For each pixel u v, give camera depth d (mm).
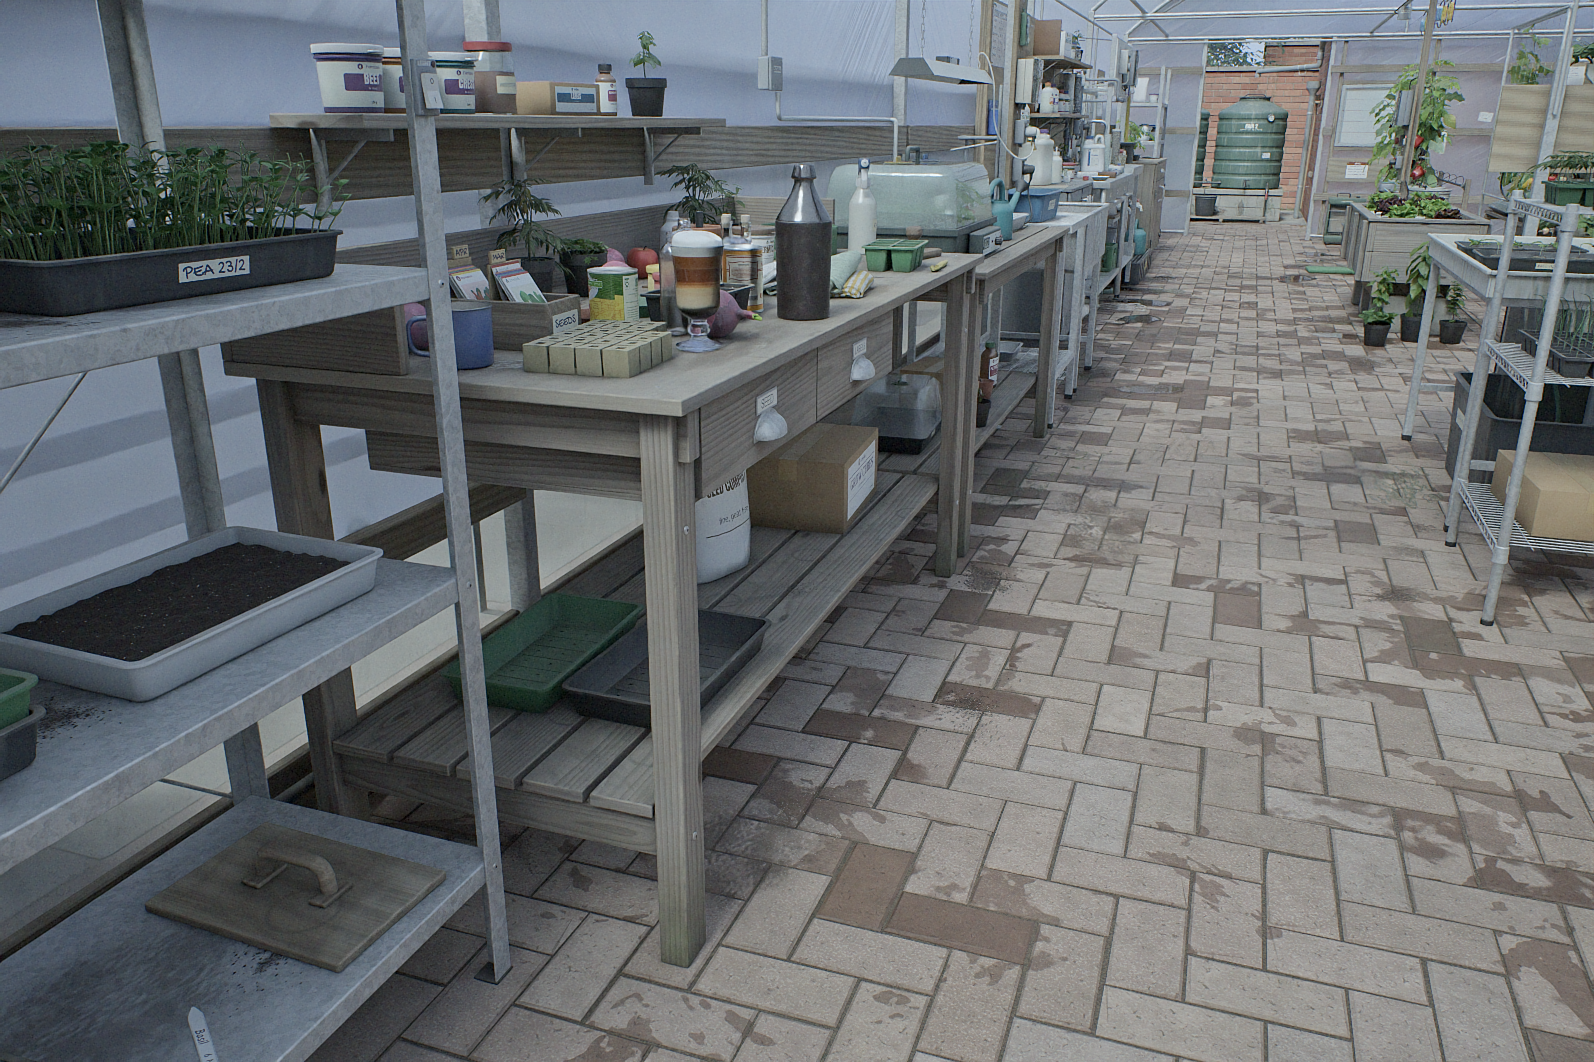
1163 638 2861
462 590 1510
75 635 1245
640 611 2197
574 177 2553
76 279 1046
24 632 1250
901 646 2805
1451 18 8425
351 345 1565
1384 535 3571
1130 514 3750
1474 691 2595
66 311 1047
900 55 4874
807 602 2375
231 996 1387
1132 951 1774
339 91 1728
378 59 1747
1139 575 3249
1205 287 8988
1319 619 2969
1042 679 2641
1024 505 3837
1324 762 2307
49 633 1245
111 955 1455
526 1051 1578
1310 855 2010
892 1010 1654
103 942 1478
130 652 1204
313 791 2058
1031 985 1703
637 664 2096
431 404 1602
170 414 1588
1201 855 2007
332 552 1478
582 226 2472
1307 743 2375
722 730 1886
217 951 1463
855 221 2976
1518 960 1757
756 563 2586
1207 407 5176
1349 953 1770
